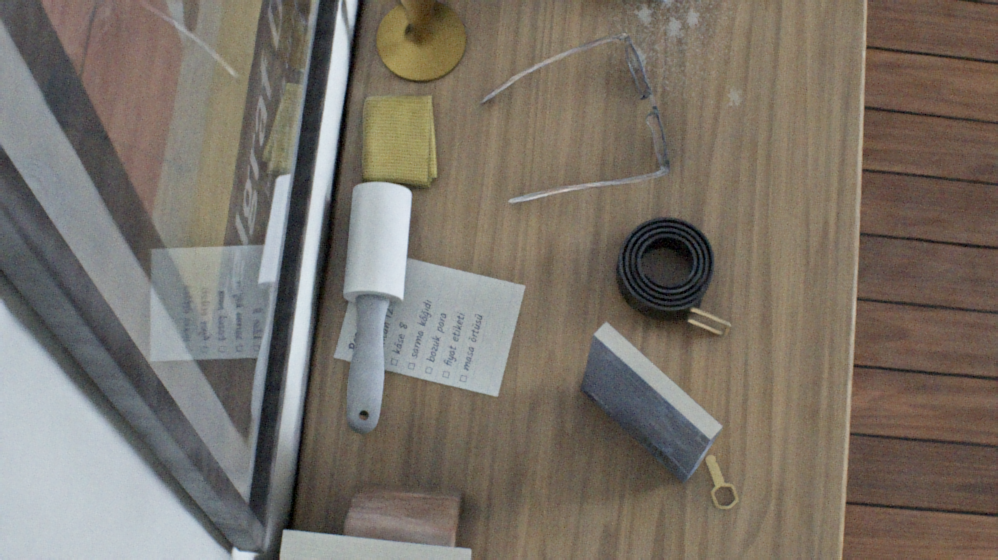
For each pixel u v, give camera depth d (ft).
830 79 5.644
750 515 5.250
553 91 5.622
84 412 2.598
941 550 8.177
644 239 5.369
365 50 5.657
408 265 5.455
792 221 5.509
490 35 5.674
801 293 5.444
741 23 5.695
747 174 5.551
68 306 2.189
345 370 5.364
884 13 8.942
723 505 5.258
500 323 5.406
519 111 5.602
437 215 5.504
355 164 5.548
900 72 8.853
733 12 5.706
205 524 3.770
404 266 5.349
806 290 5.447
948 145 8.744
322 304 5.425
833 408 5.343
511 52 5.659
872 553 8.173
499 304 5.423
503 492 5.265
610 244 5.482
